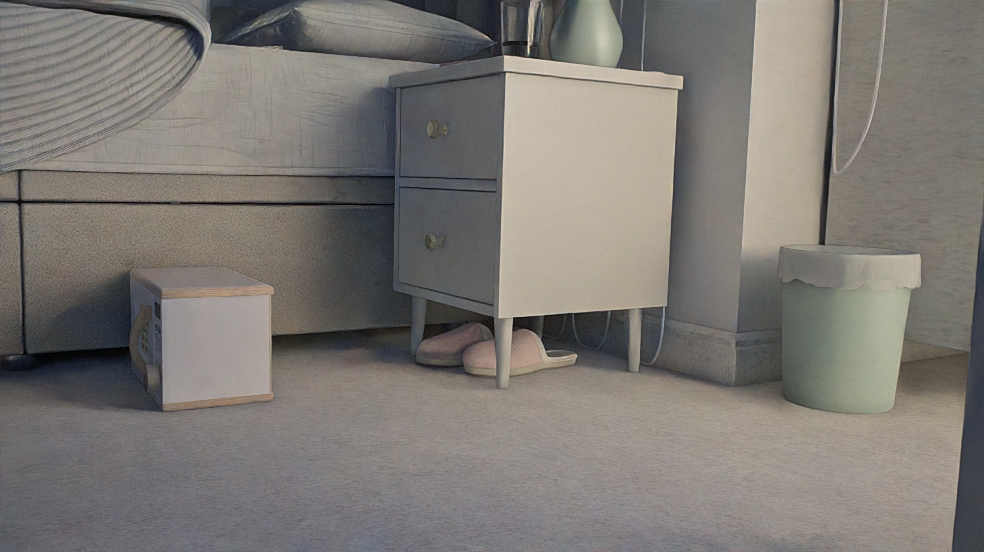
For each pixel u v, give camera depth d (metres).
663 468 1.148
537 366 1.693
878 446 1.272
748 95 1.581
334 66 1.778
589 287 1.599
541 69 1.476
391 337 2.015
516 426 1.323
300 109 1.745
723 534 0.937
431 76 1.636
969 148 1.465
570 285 1.575
